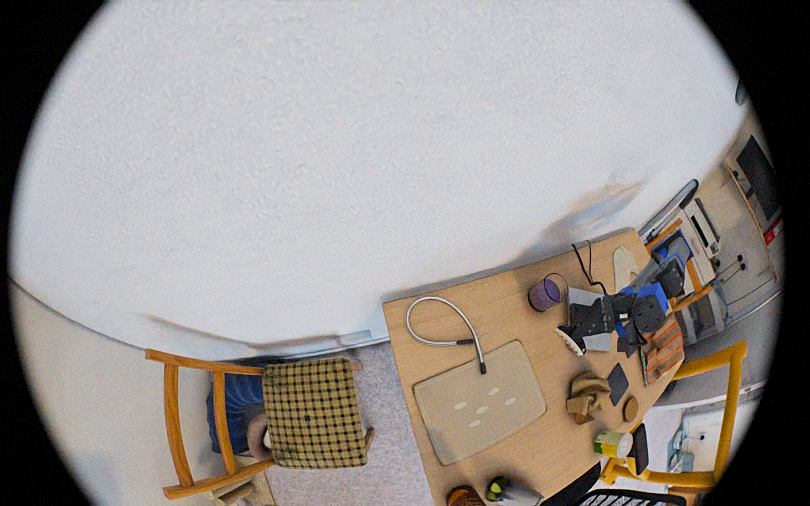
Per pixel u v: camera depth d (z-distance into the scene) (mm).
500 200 337
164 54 58
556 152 256
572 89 163
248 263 316
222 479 324
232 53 90
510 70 149
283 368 730
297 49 108
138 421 384
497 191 314
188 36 59
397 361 505
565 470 332
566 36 107
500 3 90
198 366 449
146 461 299
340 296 524
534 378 465
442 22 109
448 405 451
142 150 108
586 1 63
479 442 404
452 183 280
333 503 780
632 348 459
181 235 216
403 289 585
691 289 714
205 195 187
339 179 233
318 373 718
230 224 236
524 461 369
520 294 573
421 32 116
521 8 91
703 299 689
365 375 1147
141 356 561
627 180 356
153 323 404
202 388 915
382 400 1084
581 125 212
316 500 781
